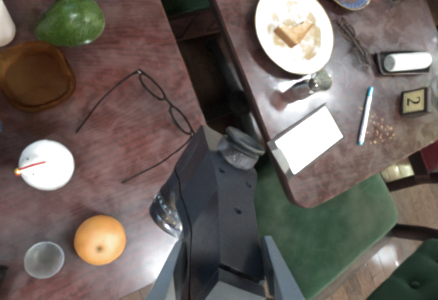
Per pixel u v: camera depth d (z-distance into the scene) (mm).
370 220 1063
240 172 218
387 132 818
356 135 780
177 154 616
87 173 555
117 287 551
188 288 166
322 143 735
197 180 214
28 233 514
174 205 245
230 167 216
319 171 729
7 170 514
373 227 1065
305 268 956
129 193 576
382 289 918
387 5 873
